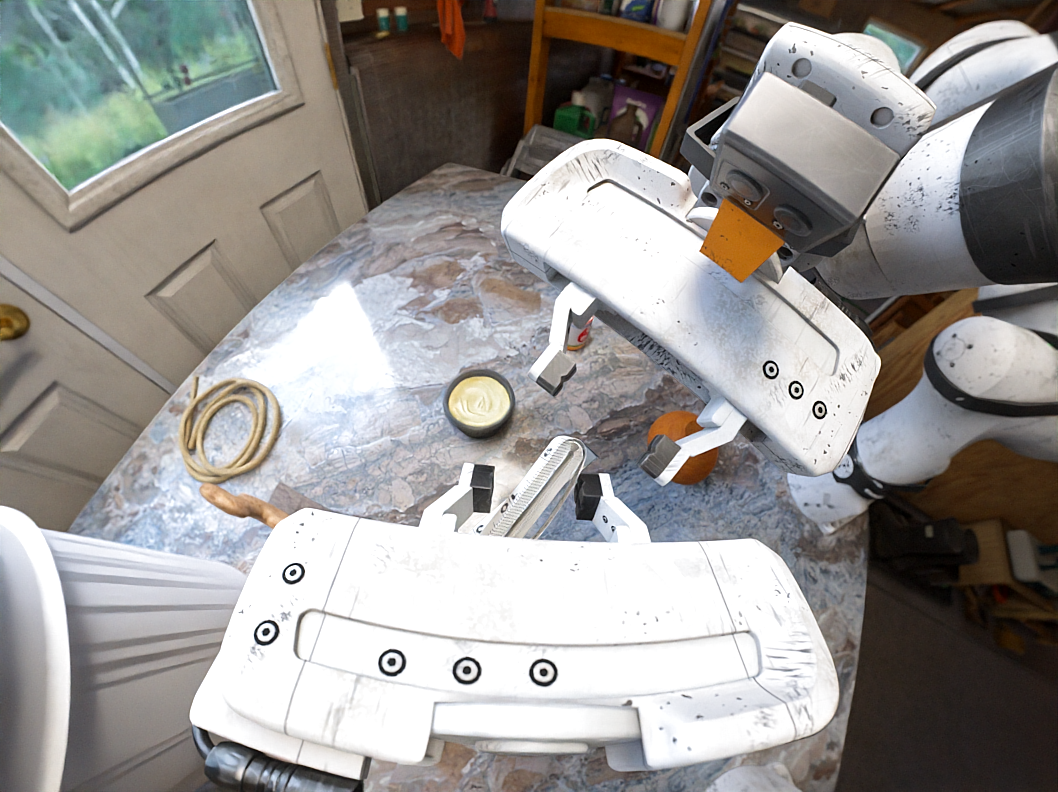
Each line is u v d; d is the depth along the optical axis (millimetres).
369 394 492
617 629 86
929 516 1188
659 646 83
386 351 532
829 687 59
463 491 140
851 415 112
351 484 425
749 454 498
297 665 65
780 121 55
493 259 661
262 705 54
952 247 97
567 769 276
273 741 55
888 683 814
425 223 712
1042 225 61
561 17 796
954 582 874
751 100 57
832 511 411
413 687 67
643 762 63
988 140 68
